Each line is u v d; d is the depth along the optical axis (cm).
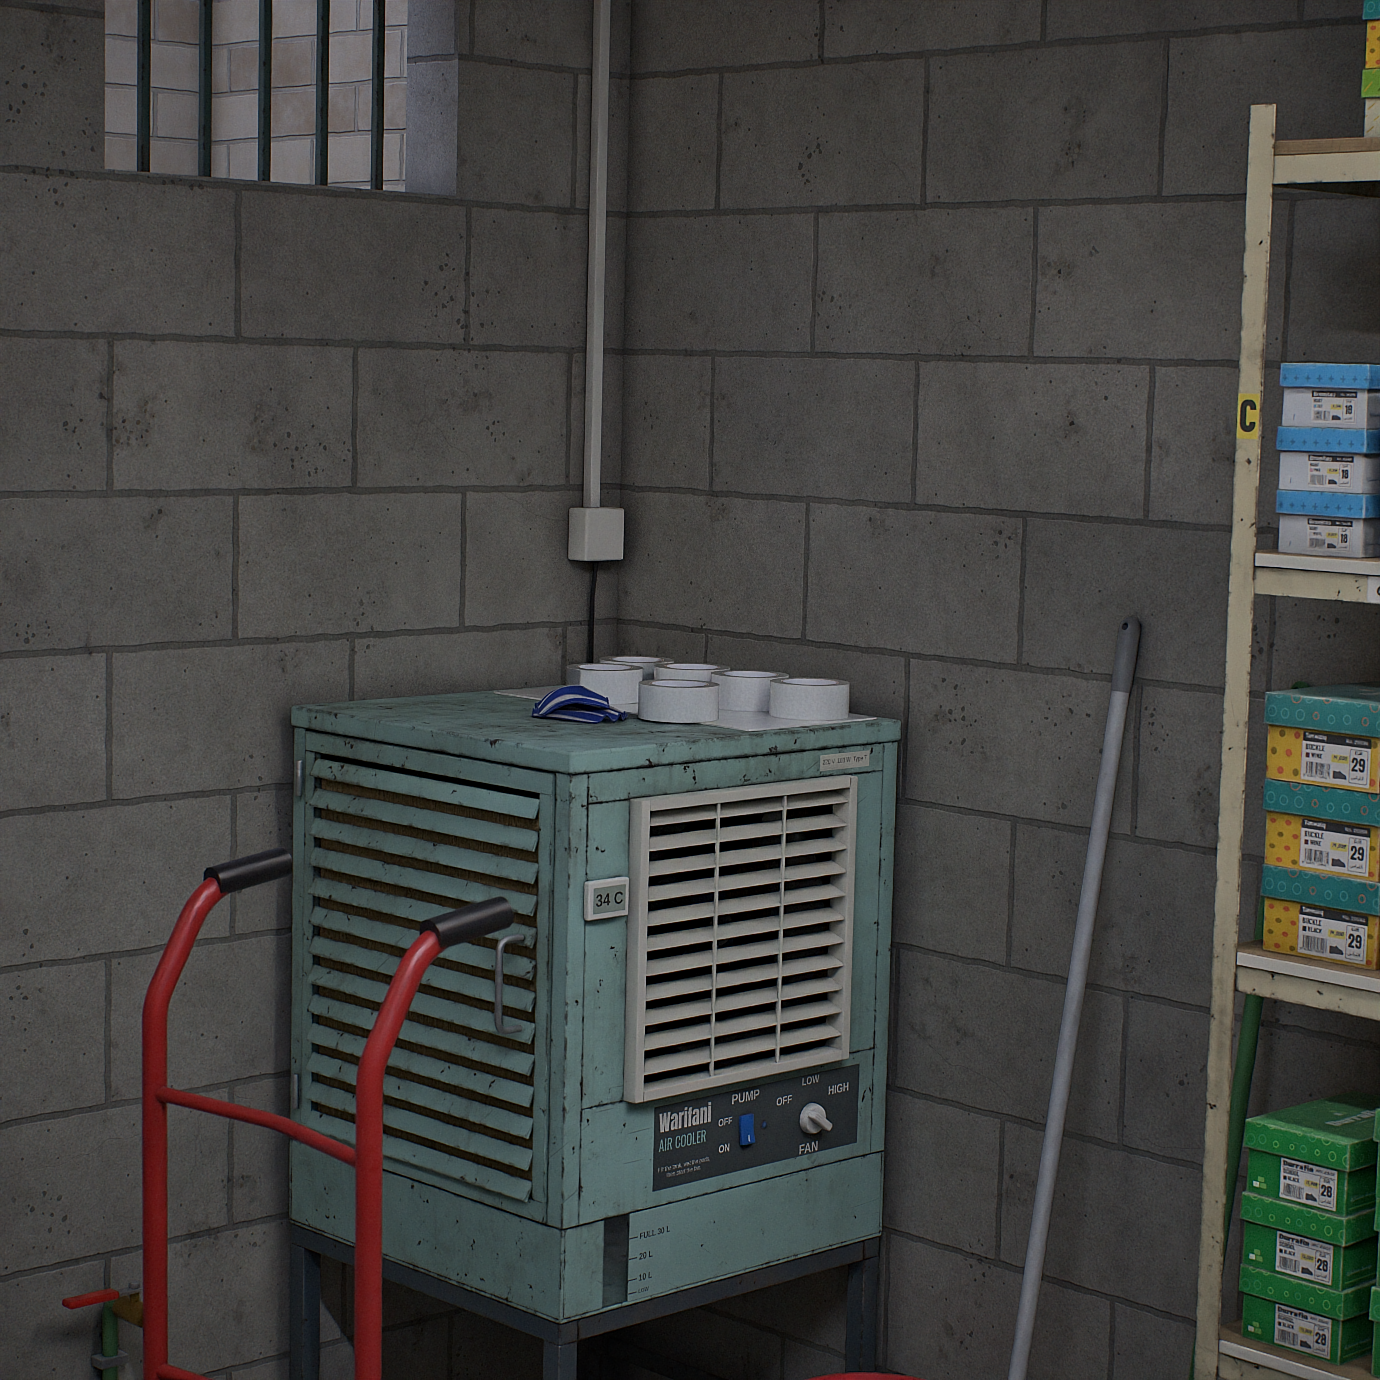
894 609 418.4
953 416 408.4
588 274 448.9
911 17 409.8
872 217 417.1
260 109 411.9
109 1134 403.4
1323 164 316.6
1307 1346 329.9
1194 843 383.0
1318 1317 328.6
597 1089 381.4
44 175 382.2
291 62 512.8
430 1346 447.8
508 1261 387.5
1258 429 324.2
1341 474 320.0
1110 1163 396.0
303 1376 423.0
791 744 400.2
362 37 498.1
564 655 453.5
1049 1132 385.2
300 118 511.8
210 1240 417.1
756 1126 403.1
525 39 436.4
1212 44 373.8
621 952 382.1
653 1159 389.8
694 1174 395.5
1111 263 387.3
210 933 412.0
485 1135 389.3
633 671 424.6
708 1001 394.7
